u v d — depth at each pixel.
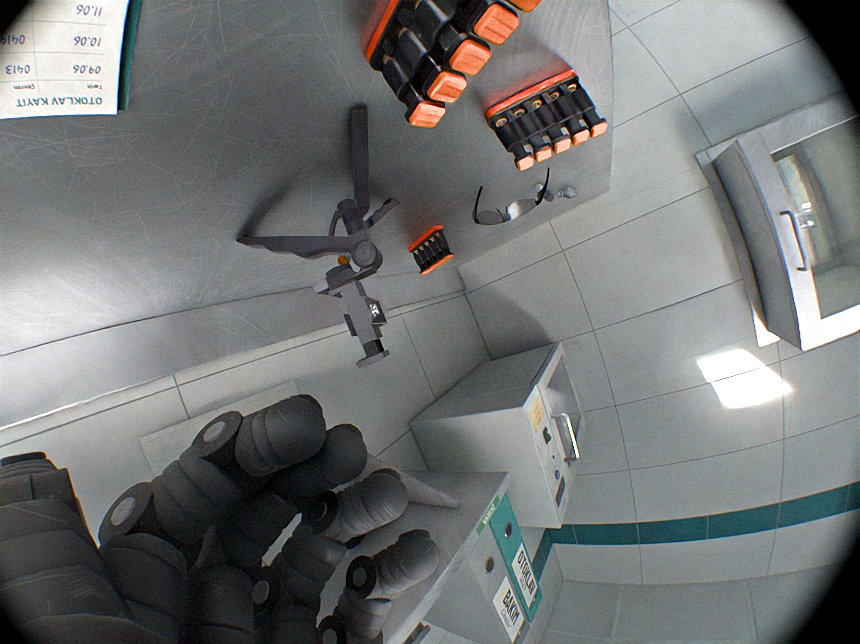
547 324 0.986
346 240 0.284
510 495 0.581
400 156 0.281
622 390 0.855
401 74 0.132
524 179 0.466
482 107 0.237
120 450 0.290
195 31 0.082
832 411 0.362
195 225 0.236
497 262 1.051
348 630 0.051
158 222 0.201
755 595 0.443
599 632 0.749
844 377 0.333
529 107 0.225
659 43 0.484
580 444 0.762
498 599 0.340
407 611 0.239
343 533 0.065
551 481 0.532
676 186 0.613
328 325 0.629
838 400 0.348
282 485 0.060
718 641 0.404
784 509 0.462
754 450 0.558
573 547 1.071
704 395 0.671
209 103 0.128
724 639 0.393
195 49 0.091
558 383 0.903
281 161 0.215
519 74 0.198
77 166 0.104
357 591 0.058
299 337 0.583
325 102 0.172
